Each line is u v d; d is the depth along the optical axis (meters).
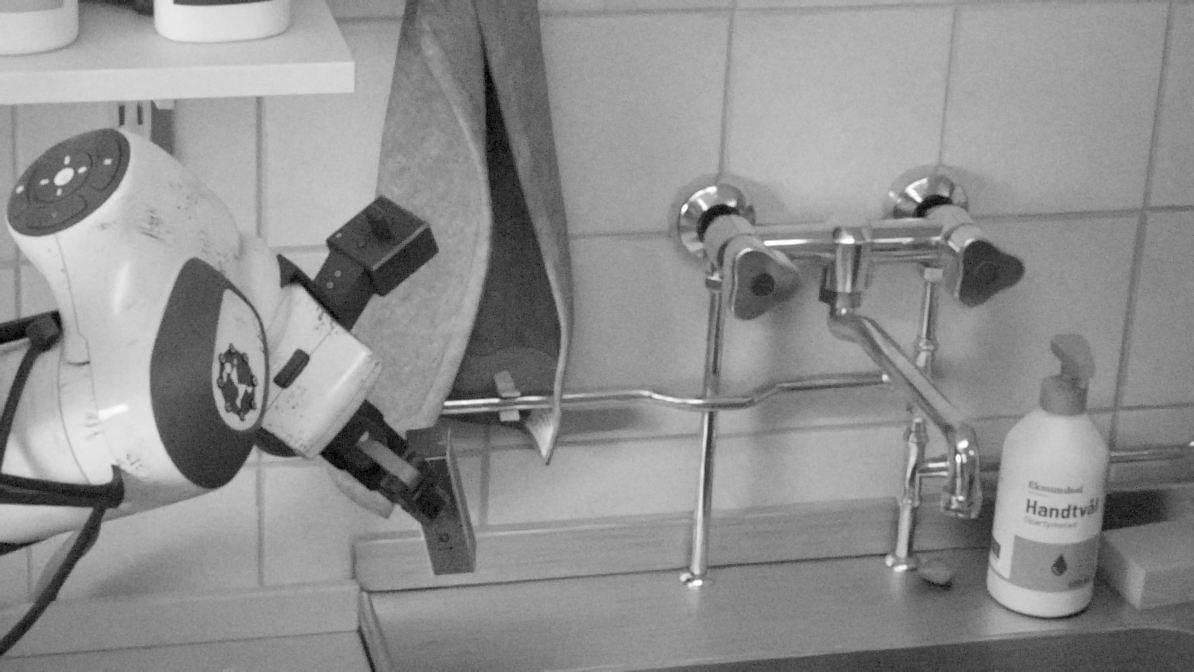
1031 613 1.990
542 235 1.839
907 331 2.013
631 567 2.019
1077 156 1.988
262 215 1.866
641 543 2.013
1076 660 1.986
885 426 2.041
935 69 1.936
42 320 1.370
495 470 1.981
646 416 1.992
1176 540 2.041
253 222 1.866
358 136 1.859
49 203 1.378
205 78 1.556
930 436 2.052
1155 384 2.079
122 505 1.382
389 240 1.539
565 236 1.867
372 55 1.839
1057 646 1.978
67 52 1.564
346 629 1.926
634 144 1.907
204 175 1.845
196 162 1.840
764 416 2.014
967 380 2.040
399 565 1.975
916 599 2.007
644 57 1.883
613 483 2.007
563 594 1.990
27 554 1.925
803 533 2.041
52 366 1.372
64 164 1.394
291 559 1.972
